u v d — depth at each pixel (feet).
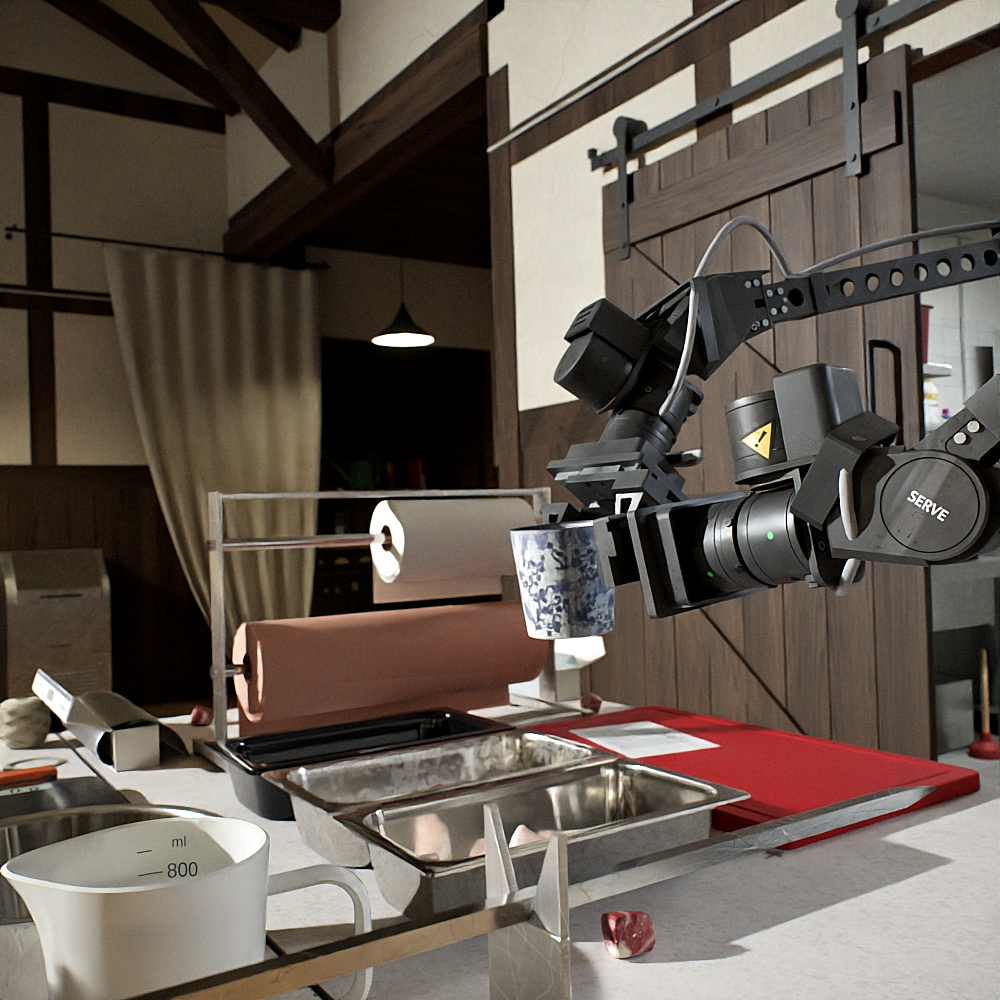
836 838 3.105
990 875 2.757
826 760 3.810
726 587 2.039
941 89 12.176
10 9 18.590
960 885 2.692
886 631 7.454
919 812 3.342
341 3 15.791
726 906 2.598
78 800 3.594
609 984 2.186
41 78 18.838
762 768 3.721
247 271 19.906
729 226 2.690
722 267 8.795
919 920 2.473
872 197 7.488
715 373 8.890
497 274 12.055
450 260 23.286
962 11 7.003
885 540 1.693
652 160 9.737
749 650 8.607
